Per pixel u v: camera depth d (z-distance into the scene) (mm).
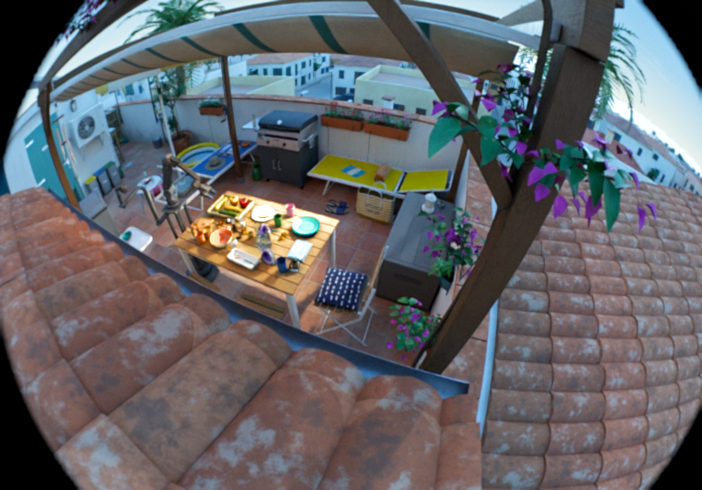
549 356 1535
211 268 2760
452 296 1632
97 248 808
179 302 761
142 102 4425
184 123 4540
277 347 711
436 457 477
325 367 662
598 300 1667
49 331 351
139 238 2068
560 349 1515
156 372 494
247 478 326
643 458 679
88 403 298
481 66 456
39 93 692
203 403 448
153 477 254
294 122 3285
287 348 733
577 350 1467
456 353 798
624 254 1891
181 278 954
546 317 1747
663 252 1724
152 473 258
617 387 1170
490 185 450
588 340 1502
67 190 1386
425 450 471
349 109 3534
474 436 504
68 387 279
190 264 2240
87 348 441
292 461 392
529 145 397
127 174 4210
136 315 628
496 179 439
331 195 3861
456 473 420
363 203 3421
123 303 617
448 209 2914
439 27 377
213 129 4445
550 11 218
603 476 779
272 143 3440
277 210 2405
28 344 265
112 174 3726
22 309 326
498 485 1041
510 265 525
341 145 3953
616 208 197
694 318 1088
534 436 1174
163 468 288
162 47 539
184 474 311
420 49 341
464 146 2596
